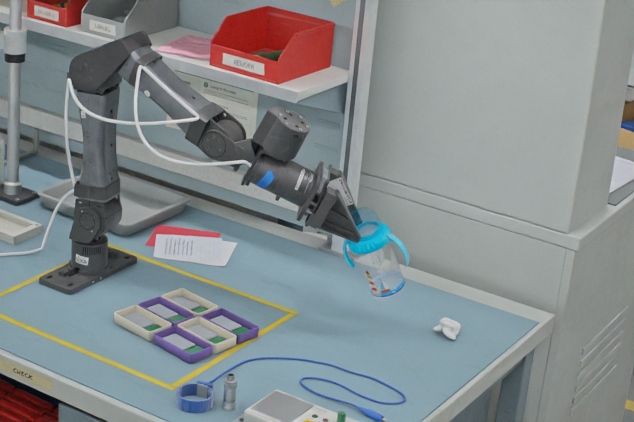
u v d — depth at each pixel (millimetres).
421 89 2640
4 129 3242
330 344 2336
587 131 2496
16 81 2700
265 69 2467
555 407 2726
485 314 2493
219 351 2272
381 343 2356
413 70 2638
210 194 2838
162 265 2562
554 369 2652
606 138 2601
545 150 2538
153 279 2505
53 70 2973
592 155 2556
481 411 2539
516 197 2595
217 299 2455
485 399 2539
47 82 2994
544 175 2553
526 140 2553
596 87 2475
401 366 2286
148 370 2199
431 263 2732
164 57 2565
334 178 2333
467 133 2614
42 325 2304
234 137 2292
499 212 2623
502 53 2531
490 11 2521
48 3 2776
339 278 2580
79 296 2415
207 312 2372
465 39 2563
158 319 2332
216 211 2830
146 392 2135
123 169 3077
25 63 3014
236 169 2295
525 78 2520
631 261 2907
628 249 2862
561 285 2595
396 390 2206
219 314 2384
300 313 2433
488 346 2379
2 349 2219
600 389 2974
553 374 2656
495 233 2639
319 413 2061
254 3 2657
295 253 2666
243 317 2399
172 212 2764
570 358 2720
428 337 2391
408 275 2626
